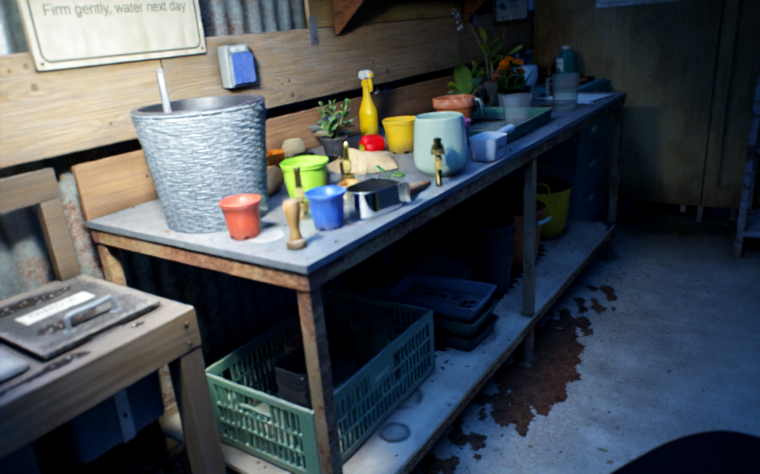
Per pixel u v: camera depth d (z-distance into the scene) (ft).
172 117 4.075
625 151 12.249
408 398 6.018
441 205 5.061
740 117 10.932
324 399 4.086
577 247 9.423
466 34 10.197
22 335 3.856
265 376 6.105
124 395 4.139
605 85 11.419
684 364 7.348
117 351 3.748
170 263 6.264
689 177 11.733
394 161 5.940
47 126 4.733
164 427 5.883
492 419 6.647
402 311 7.045
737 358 7.378
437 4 9.299
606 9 11.601
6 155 4.515
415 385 6.099
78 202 5.378
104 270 5.204
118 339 3.829
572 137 10.557
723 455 3.827
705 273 9.701
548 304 7.875
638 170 12.225
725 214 12.210
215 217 4.412
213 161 4.245
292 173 4.762
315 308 3.874
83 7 4.793
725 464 3.764
